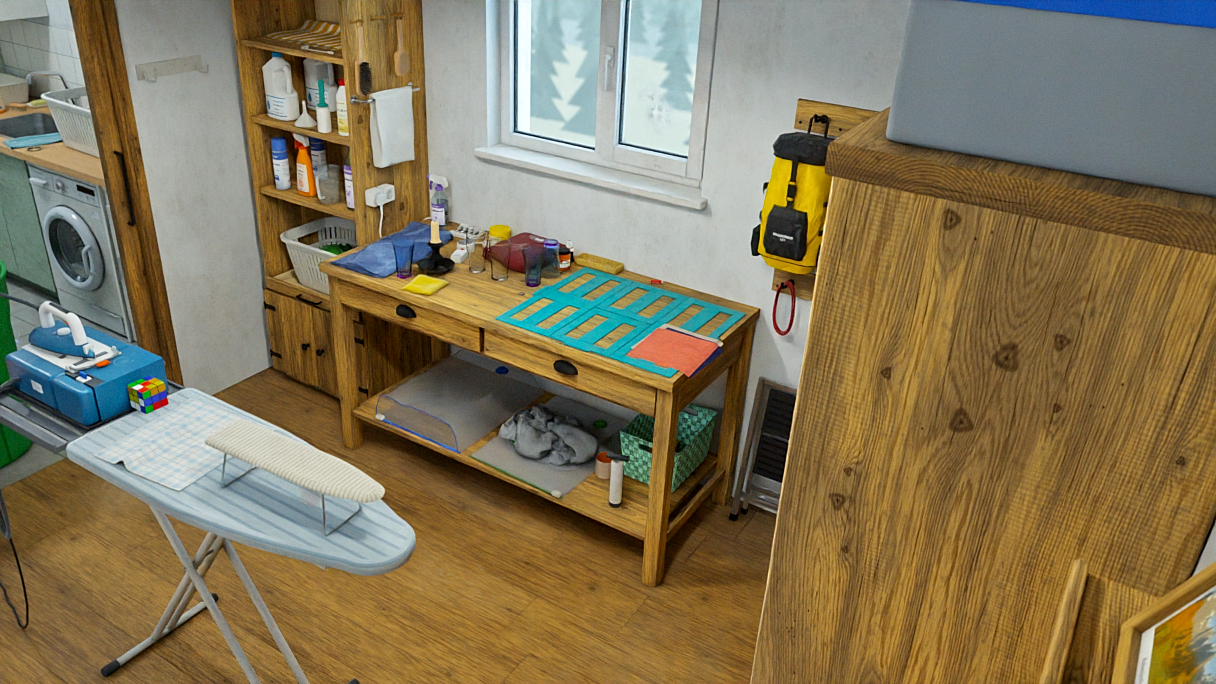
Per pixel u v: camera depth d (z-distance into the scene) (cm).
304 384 460.5
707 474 397.4
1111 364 103.6
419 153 410.2
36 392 272.2
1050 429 109.9
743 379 363.1
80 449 251.2
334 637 315.4
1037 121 103.6
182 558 267.6
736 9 316.7
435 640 316.2
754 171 334.9
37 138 491.8
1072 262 101.9
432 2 383.6
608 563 354.2
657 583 344.2
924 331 113.8
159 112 384.5
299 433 422.4
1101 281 101.1
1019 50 101.9
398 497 384.3
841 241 115.2
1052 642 83.6
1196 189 98.4
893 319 115.3
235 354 453.3
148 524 362.6
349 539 223.6
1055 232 101.7
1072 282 102.7
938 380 115.1
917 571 126.7
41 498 373.8
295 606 327.4
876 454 123.5
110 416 268.3
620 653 314.6
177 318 419.5
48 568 338.8
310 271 427.3
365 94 365.9
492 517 375.5
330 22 415.8
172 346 419.7
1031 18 100.1
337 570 344.4
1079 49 99.0
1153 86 96.9
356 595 333.4
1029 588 118.8
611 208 373.7
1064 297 103.7
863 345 118.8
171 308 415.4
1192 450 102.4
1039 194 101.2
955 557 122.9
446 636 318.0
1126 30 96.3
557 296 353.7
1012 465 114.0
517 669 306.6
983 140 107.1
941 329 112.5
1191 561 106.8
